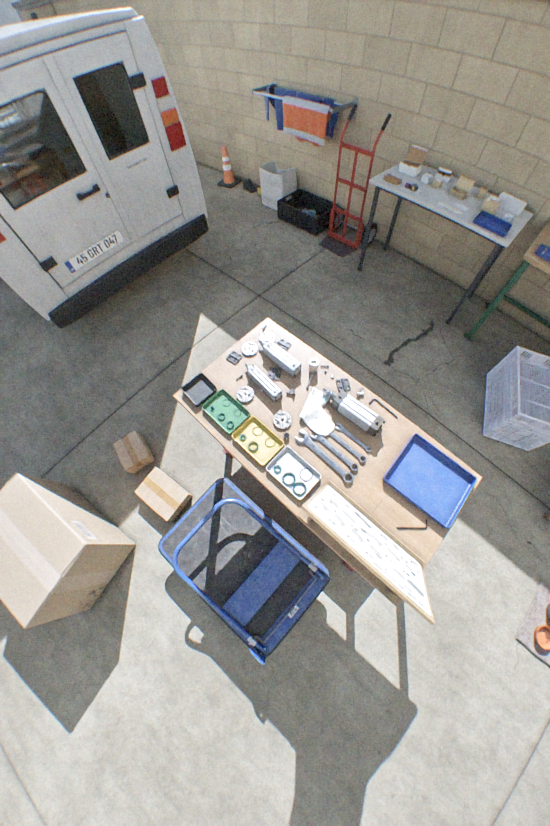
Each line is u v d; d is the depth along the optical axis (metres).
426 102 1.781
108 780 1.234
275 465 1.084
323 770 1.265
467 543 1.735
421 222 2.505
